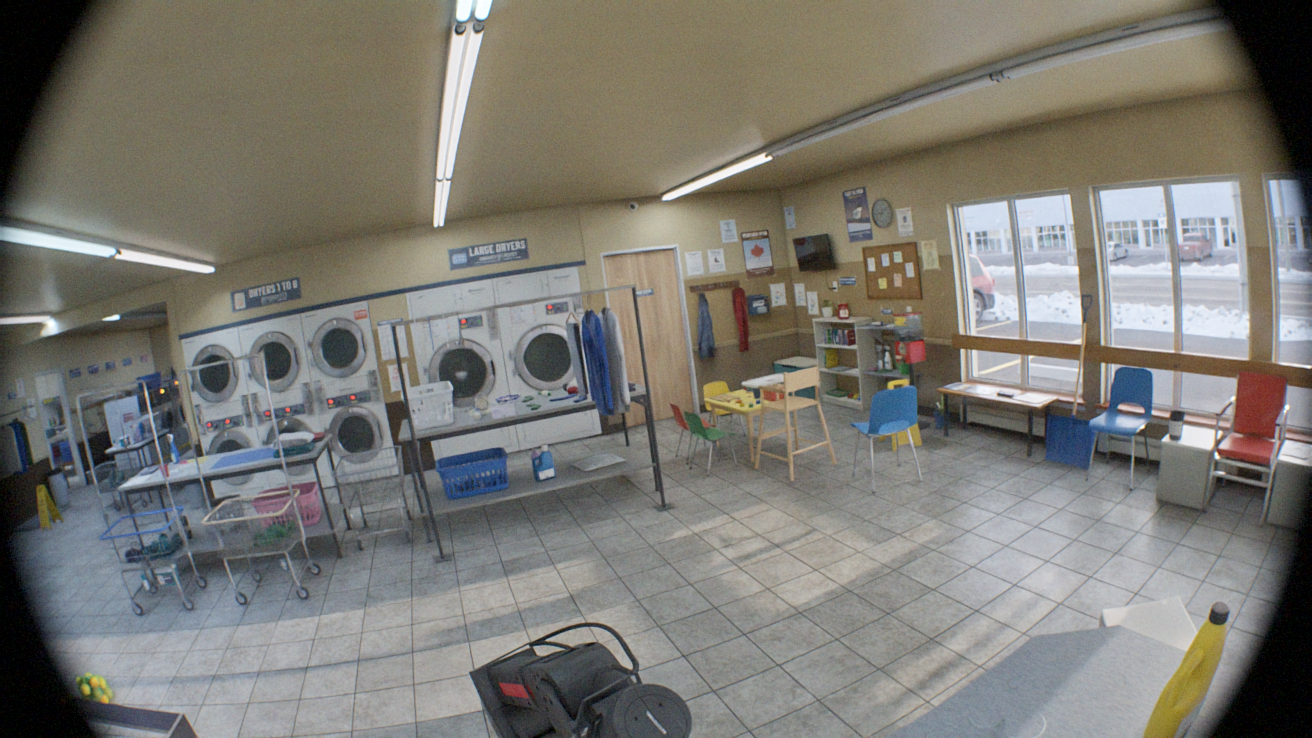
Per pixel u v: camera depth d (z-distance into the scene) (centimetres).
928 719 86.9
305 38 146.8
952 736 80.4
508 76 233.4
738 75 274.9
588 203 682.0
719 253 745.3
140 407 726.8
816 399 488.5
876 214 603.9
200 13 105.3
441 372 710.8
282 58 154.2
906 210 561.6
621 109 315.7
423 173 383.2
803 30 216.2
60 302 396.4
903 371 588.8
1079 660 86.5
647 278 723.3
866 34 220.3
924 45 231.1
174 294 515.4
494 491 469.0
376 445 614.6
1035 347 435.7
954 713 86.2
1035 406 405.8
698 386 750.0
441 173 359.0
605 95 285.2
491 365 654.8
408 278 618.9
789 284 785.0
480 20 156.4
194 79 140.3
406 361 625.0
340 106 217.1
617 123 345.6
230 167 244.8
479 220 641.1
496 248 650.6
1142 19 155.5
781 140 449.1
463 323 642.8
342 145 272.4
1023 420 463.4
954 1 177.7
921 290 565.2
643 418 736.3
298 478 586.9
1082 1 155.3
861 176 613.8
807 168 608.2
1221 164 237.2
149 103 139.4
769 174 630.6
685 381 751.8
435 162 360.1
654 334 732.3
